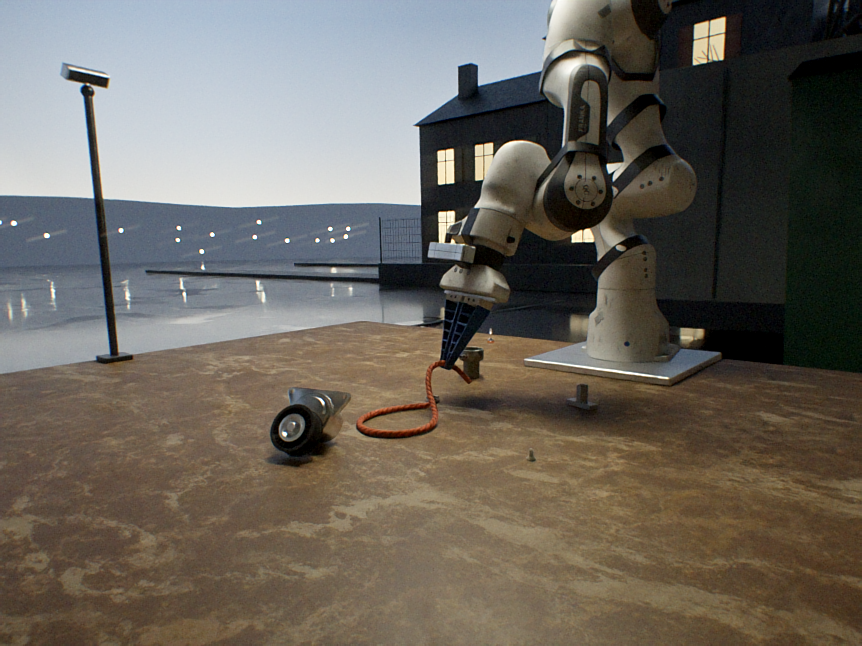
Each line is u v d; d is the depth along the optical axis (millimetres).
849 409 870
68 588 451
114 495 619
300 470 678
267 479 653
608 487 614
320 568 471
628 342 1161
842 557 472
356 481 643
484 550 494
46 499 613
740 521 535
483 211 938
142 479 661
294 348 1482
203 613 416
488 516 555
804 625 390
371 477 653
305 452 716
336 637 388
